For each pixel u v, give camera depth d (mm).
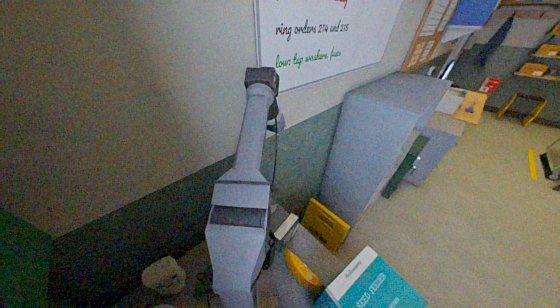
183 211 531
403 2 855
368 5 665
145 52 301
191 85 376
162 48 314
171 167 435
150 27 290
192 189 514
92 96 282
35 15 216
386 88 959
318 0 494
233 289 225
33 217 304
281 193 944
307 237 640
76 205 338
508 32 3209
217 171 548
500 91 3564
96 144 315
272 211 705
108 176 351
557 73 2902
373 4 685
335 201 1319
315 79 660
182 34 324
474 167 2326
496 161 2437
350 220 1286
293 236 642
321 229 1140
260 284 525
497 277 1333
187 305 484
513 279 1326
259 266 239
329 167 1210
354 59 787
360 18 670
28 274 173
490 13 1488
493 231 1624
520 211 1803
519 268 1386
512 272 1362
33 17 215
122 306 479
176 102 372
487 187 2052
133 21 274
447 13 1440
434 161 1808
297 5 455
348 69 793
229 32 378
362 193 1094
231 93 451
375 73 1041
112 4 252
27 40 220
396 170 1679
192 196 527
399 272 1344
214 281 227
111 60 278
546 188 2062
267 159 702
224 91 435
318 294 484
